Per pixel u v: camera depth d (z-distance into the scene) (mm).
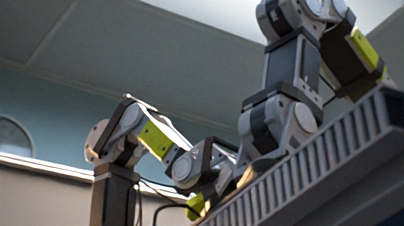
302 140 1012
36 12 3467
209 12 3528
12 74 3769
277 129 1010
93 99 3956
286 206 741
